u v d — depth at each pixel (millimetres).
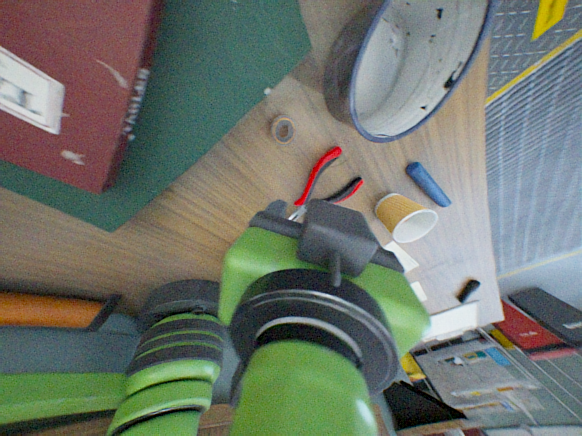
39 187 193
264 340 70
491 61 1014
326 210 89
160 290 342
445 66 157
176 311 335
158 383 264
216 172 236
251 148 225
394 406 1077
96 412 322
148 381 262
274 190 267
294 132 217
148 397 251
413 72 183
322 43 181
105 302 338
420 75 176
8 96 139
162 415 250
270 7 143
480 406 3877
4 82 135
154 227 272
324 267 83
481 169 309
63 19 123
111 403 266
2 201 225
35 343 321
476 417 4145
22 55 129
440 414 974
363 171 272
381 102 212
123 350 377
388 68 197
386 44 186
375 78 200
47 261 281
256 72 161
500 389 2643
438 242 419
